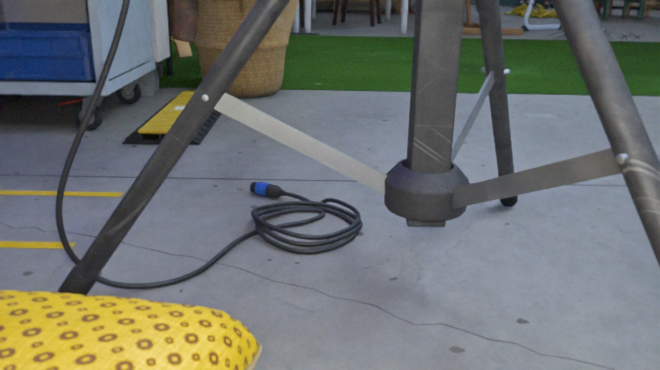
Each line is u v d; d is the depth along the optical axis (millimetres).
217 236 987
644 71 2784
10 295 415
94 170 1298
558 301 808
